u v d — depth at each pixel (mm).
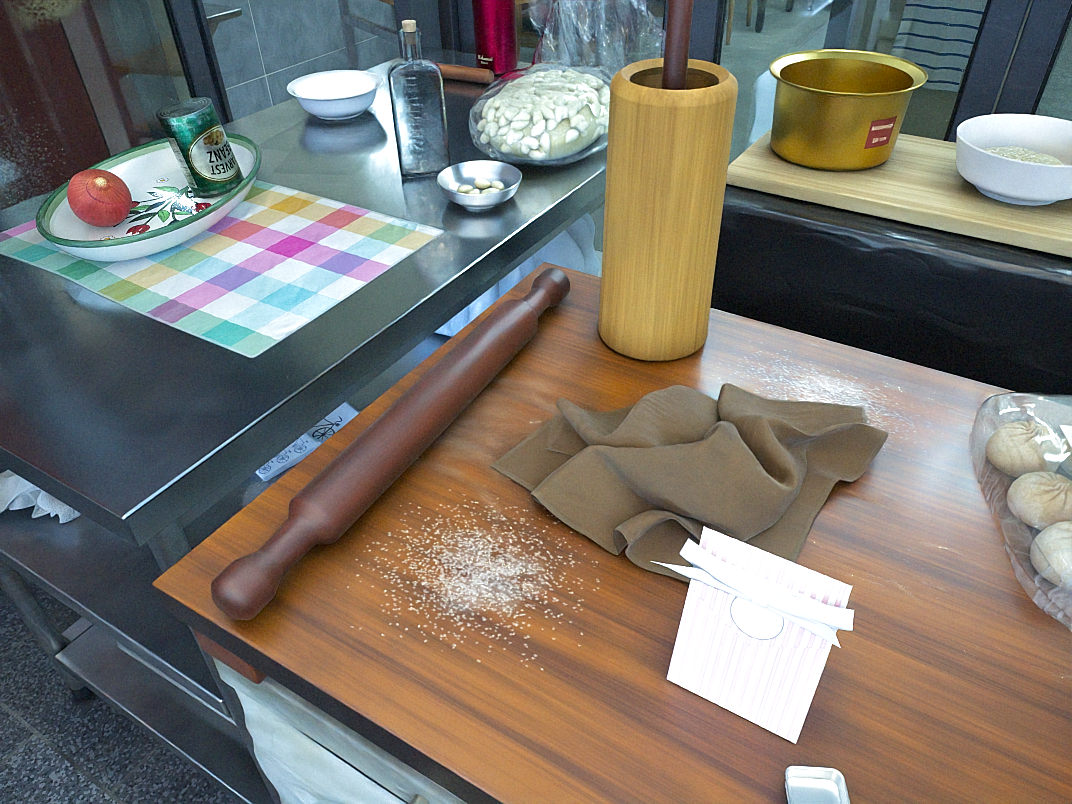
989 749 463
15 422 729
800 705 455
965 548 581
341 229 1025
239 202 1045
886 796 443
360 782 600
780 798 443
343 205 1082
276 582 536
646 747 467
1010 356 839
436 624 537
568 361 773
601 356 778
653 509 613
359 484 590
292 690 533
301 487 642
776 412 699
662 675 504
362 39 3631
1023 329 818
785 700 459
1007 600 545
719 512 573
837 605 421
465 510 619
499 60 1516
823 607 415
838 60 978
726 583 444
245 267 950
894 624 531
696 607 469
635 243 697
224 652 574
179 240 964
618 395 729
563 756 463
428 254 970
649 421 629
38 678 1448
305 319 857
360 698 495
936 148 976
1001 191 829
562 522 607
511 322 753
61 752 1338
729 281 967
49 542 1093
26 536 1102
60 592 1027
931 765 456
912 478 638
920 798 442
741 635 459
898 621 533
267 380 773
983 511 609
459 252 972
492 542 593
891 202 859
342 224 1036
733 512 573
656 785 450
